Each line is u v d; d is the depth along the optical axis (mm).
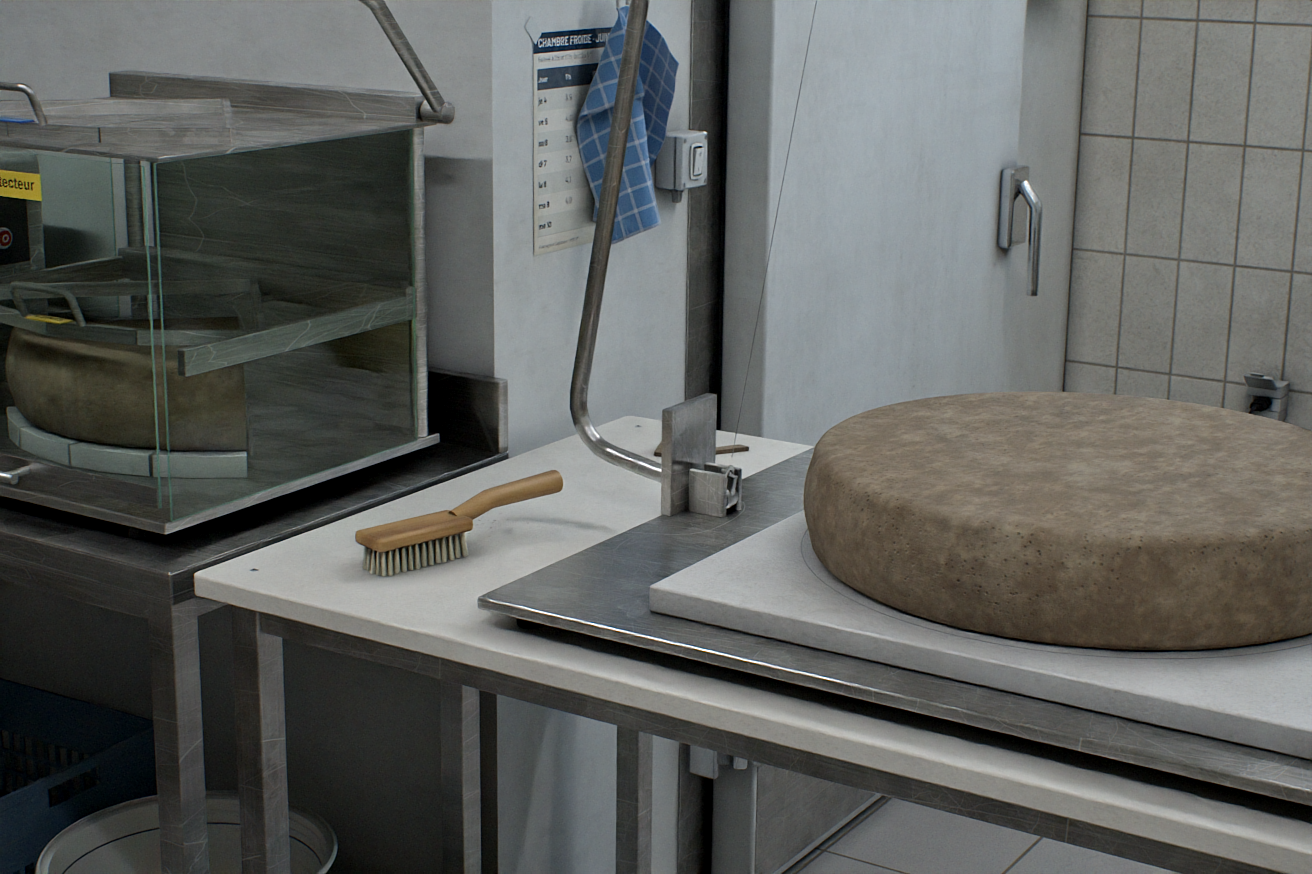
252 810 2346
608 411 3036
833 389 3430
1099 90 4422
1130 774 1787
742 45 3124
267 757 2326
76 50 3081
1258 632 1906
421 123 2618
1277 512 1949
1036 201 3887
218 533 2420
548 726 3023
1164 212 4401
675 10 3030
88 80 3080
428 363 2840
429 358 2837
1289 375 4329
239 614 2291
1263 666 1869
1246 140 4276
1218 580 1873
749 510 2420
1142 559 1869
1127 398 2386
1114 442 2192
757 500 2460
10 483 2401
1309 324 4284
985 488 2015
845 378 3462
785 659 1950
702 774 3368
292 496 2571
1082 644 1901
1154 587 1869
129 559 2322
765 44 3102
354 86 2809
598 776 3163
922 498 1979
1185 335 4432
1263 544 1885
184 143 2371
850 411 3496
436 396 2816
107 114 2663
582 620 2048
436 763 2987
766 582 2080
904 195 3549
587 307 2442
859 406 3522
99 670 3345
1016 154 3934
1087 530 1886
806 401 3355
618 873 3095
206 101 2690
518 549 2376
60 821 2938
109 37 3038
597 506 2546
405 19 2739
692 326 3196
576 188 2880
